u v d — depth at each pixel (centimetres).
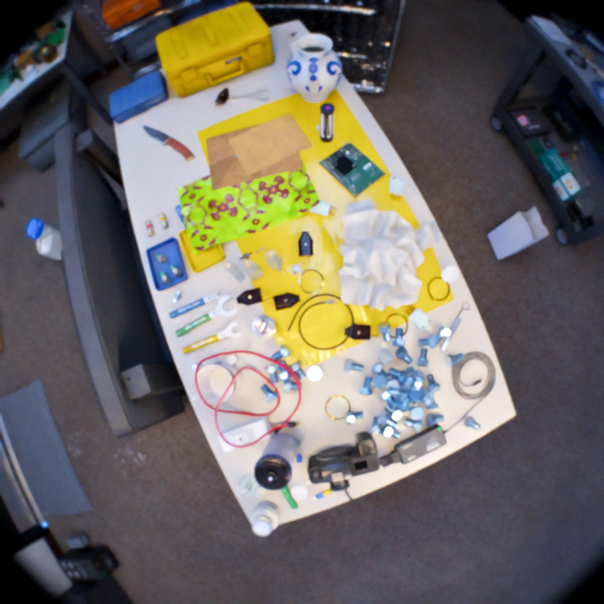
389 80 178.5
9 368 159.5
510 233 144.1
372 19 118.0
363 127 91.1
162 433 154.4
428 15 189.5
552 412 151.3
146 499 149.4
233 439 73.2
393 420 77.6
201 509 148.8
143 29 151.0
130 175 90.8
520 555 139.2
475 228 165.0
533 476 146.7
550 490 144.8
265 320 80.2
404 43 183.8
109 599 122.6
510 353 156.3
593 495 141.9
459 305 84.0
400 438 80.0
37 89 157.3
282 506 78.1
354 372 82.4
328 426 80.8
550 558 137.0
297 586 141.7
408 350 82.8
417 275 85.1
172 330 84.5
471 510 145.8
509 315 158.8
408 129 173.2
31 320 163.2
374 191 88.1
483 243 163.9
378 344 83.2
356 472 70.3
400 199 87.7
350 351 83.1
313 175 89.0
